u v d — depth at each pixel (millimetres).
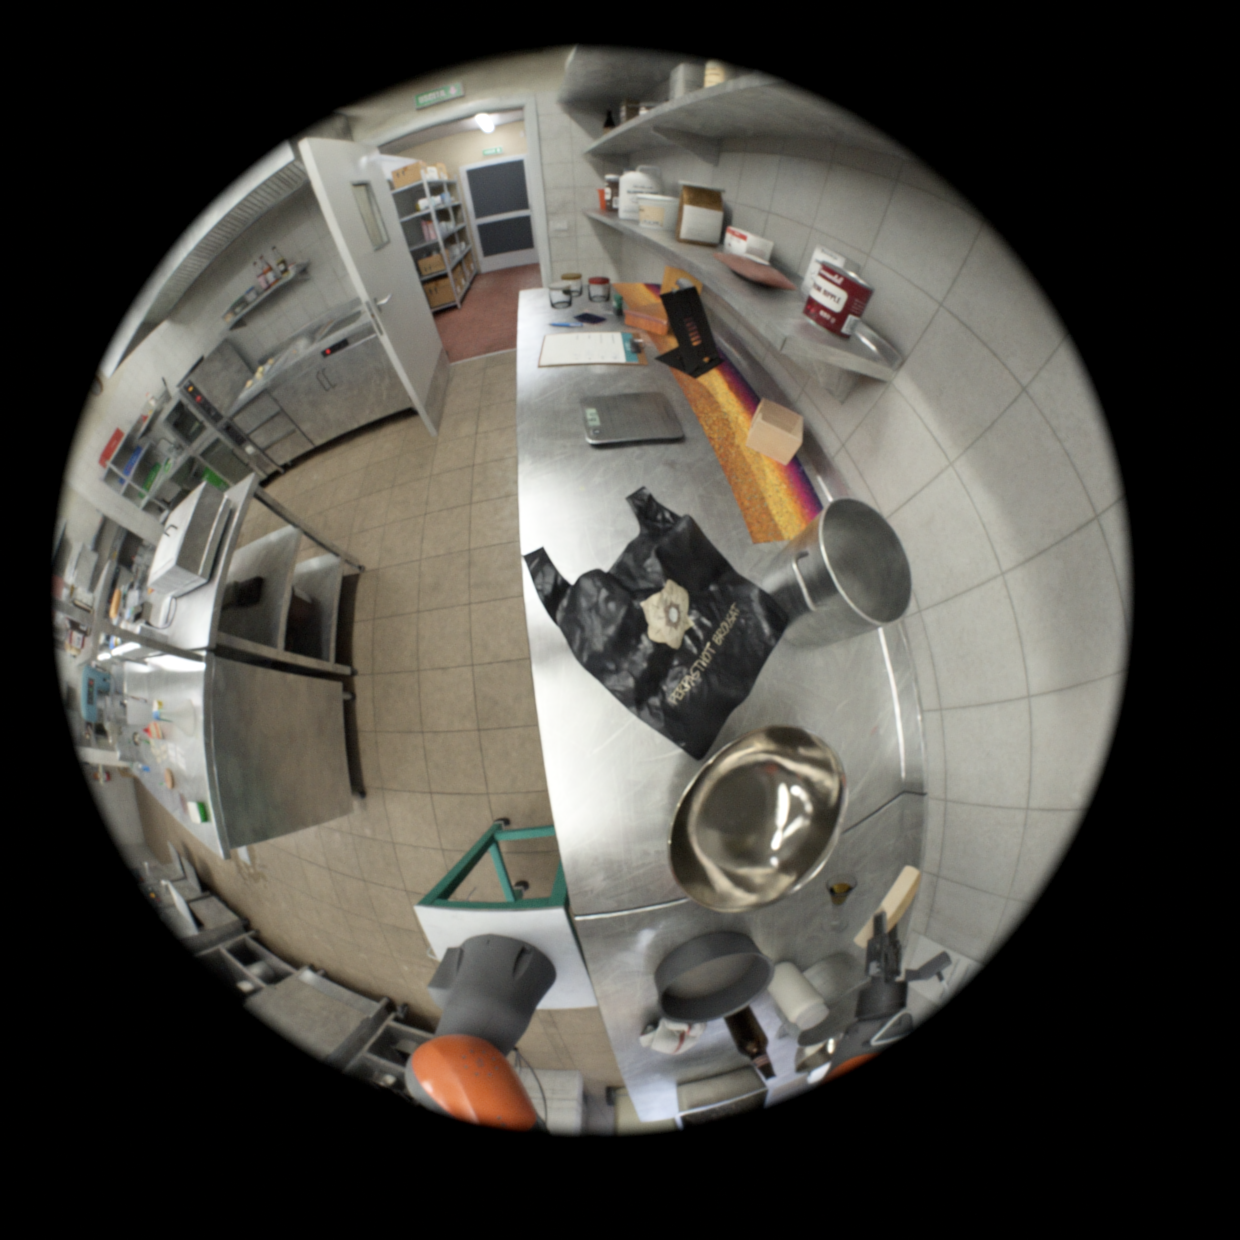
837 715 435
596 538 556
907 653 407
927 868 231
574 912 340
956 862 167
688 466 612
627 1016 229
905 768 373
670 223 594
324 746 952
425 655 1382
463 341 2394
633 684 452
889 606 356
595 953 304
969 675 268
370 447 1902
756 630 490
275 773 641
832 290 253
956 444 245
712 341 733
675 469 609
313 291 1023
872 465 456
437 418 1876
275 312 971
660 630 462
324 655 1157
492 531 1598
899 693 422
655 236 551
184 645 480
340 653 1380
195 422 994
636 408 651
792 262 400
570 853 381
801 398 608
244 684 624
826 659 471
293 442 1663
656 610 459
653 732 446
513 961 341
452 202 1793
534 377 733
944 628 332
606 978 279
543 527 566
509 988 267
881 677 450
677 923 324
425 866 1017
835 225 223
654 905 345
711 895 285
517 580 1502
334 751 1004
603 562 540
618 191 779
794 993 160
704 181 438
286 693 823
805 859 291
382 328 1041
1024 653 157
